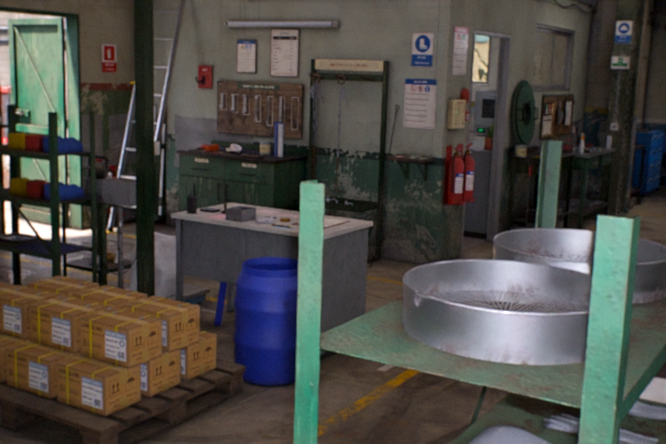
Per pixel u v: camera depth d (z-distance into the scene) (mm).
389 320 1396
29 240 5800
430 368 1175
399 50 7362
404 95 7390
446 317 1242
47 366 3890
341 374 4752
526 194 9310
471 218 8844
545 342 1200
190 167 8071
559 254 1872
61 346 4025
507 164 8685
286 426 4039
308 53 7841
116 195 5482
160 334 3974
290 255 4913
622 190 10737
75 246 5693
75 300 4215
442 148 7275
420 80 7293
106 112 8651
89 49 8367
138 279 5361
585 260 1863
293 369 4567
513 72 8515
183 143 8762
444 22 7115
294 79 7958
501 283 1531
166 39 8440
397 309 1462
